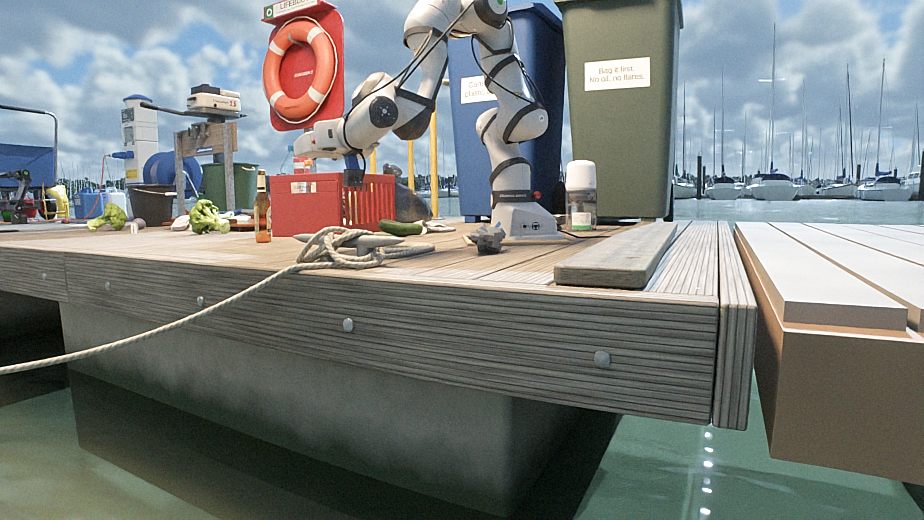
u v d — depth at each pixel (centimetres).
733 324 59.2
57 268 140.6
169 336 139.6
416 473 102.4
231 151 311.9
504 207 139.8
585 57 196.8
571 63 199.8
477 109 223.7
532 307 71.1
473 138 227.1
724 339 59.8
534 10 204.4
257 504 130.1
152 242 161.4
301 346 93.4
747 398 59.3
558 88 238.3
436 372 79.9
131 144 408.7
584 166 171.5
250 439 127.4
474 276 83.7
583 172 171.6
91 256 129.5
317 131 109.0
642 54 187.5
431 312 78.9
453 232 179.9
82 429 177.0
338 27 310.3
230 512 137.0
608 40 191.9
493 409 92.1
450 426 97.0
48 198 432.2
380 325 83.9
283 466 122.4
